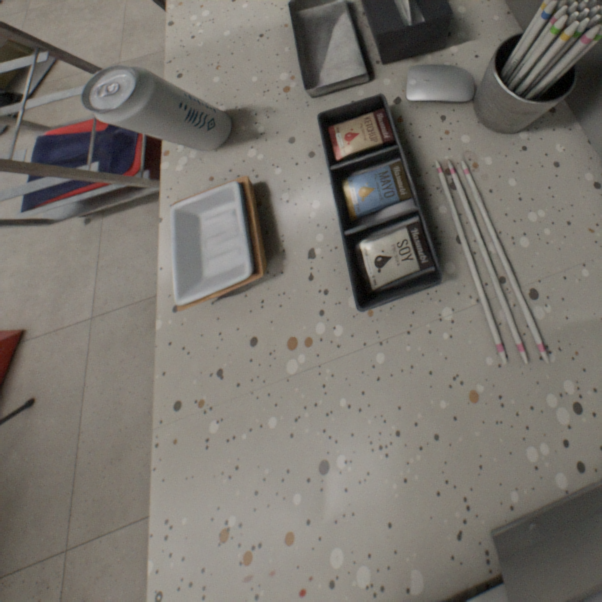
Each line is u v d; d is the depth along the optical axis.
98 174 0.907
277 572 0.266
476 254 0.364
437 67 0.452
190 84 0.481
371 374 0.321
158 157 1.203
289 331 0.339
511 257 0.361
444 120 0.438
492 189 0.395
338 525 0.276
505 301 0.338
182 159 0.429
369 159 0.386
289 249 0.375
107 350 1.062
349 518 0.278
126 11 1.729
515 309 0.340
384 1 0.423
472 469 0.288
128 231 1.226
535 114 0.341
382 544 0.271
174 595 0.263
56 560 0.860
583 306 0.338
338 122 0.438
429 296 0.348
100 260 1.185
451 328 0.335
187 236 0.351
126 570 0.847
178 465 0.297
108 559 0.857
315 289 0.356
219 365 0.329
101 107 0.289
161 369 0.330
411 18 0.442
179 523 0.281
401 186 0.383
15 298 1.141
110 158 1.100
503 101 0.336
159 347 0.338
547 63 0.270
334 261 0.367
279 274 0.364
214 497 0.287
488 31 0.501
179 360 0.332
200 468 0.296
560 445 0.293
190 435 0.306
